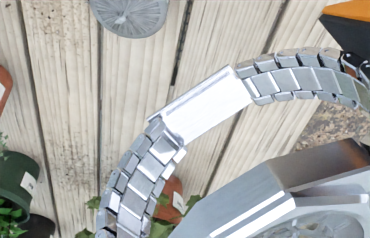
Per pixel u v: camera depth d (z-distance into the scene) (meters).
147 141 0.121
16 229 0.684
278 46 0.477
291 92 0.121
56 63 0.550
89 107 0.612
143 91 0.568
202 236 0.073
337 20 0.089
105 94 0.584
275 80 0.119
